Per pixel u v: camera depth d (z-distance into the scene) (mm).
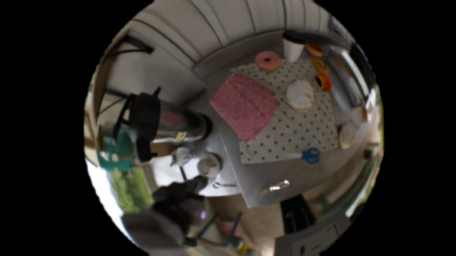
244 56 311
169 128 226
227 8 93
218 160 418
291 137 240
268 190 238
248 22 163
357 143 115
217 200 1241
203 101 474
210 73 350
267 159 257
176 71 285
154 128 176
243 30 199
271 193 241
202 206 105
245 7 91
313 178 199
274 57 235
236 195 1153
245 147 282
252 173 269
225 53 271
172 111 235
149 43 99
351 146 137
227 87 284
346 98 153
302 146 225
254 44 253
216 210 1232
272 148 256
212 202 1267
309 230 89
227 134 306
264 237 862
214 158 413
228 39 231
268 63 240
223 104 284
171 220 52
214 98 292
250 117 255
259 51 291
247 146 280
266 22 159
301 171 218
